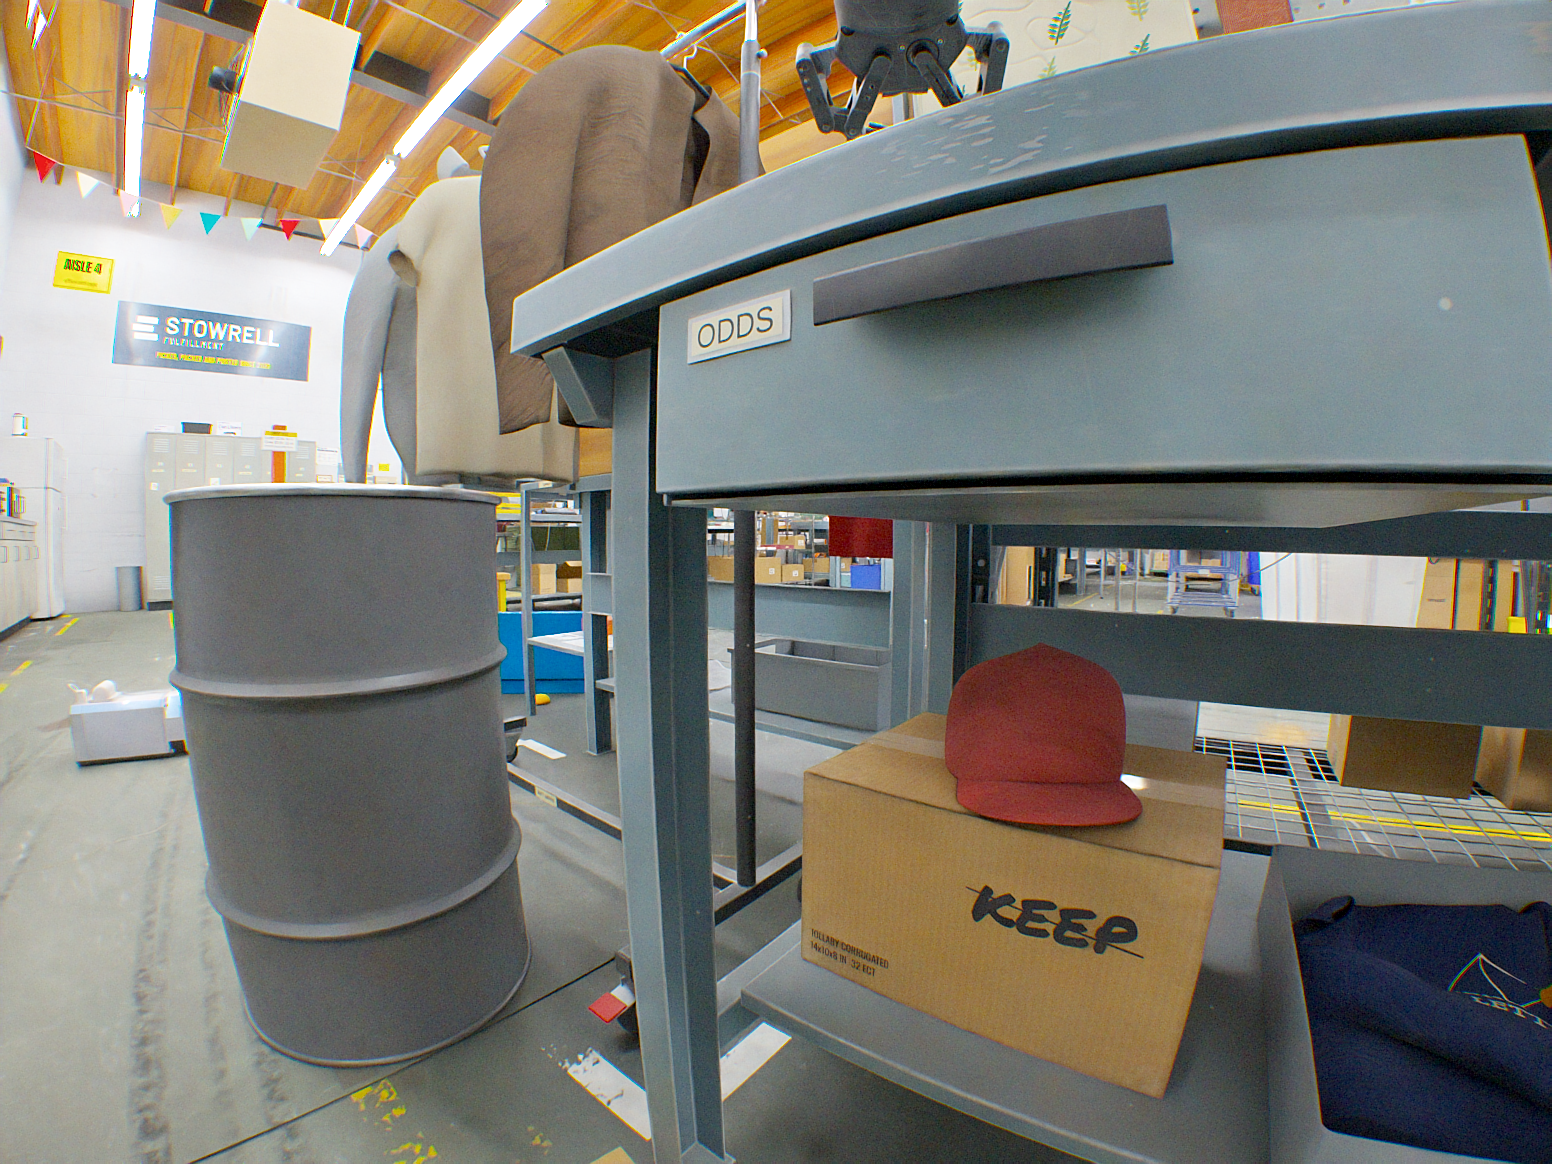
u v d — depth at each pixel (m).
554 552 5.367
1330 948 0.396
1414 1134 0.246
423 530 0.671
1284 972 0.395
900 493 0.275
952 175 0.226
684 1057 0.541
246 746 0.557
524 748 1.891
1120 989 0.388
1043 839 0.431
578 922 0.989
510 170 0.697
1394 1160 0.196
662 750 0.518
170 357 4.974
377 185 4.834
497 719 0.825
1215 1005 0.451
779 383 0.294
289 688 0.565
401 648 0.649
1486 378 0.128
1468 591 3.045
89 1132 0.369
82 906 0.731
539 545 5.460
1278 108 0.150
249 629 0.553
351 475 1.210
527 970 0.834
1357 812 1.201
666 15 3.791
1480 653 0.541
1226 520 0.436
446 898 0.681
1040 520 0.559
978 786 0.493
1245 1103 0.337
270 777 0.563
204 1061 0.525
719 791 1.615
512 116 0.695
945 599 0.941
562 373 0.445
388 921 0.618
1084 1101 0.374
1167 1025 0.363
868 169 0.249
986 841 0.460
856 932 0.541
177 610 0.570
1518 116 0.107
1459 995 0.314
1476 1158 0.170
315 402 6.355
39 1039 0.450
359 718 0.611
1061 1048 0.414
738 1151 0.547
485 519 0.791
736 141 1.007
